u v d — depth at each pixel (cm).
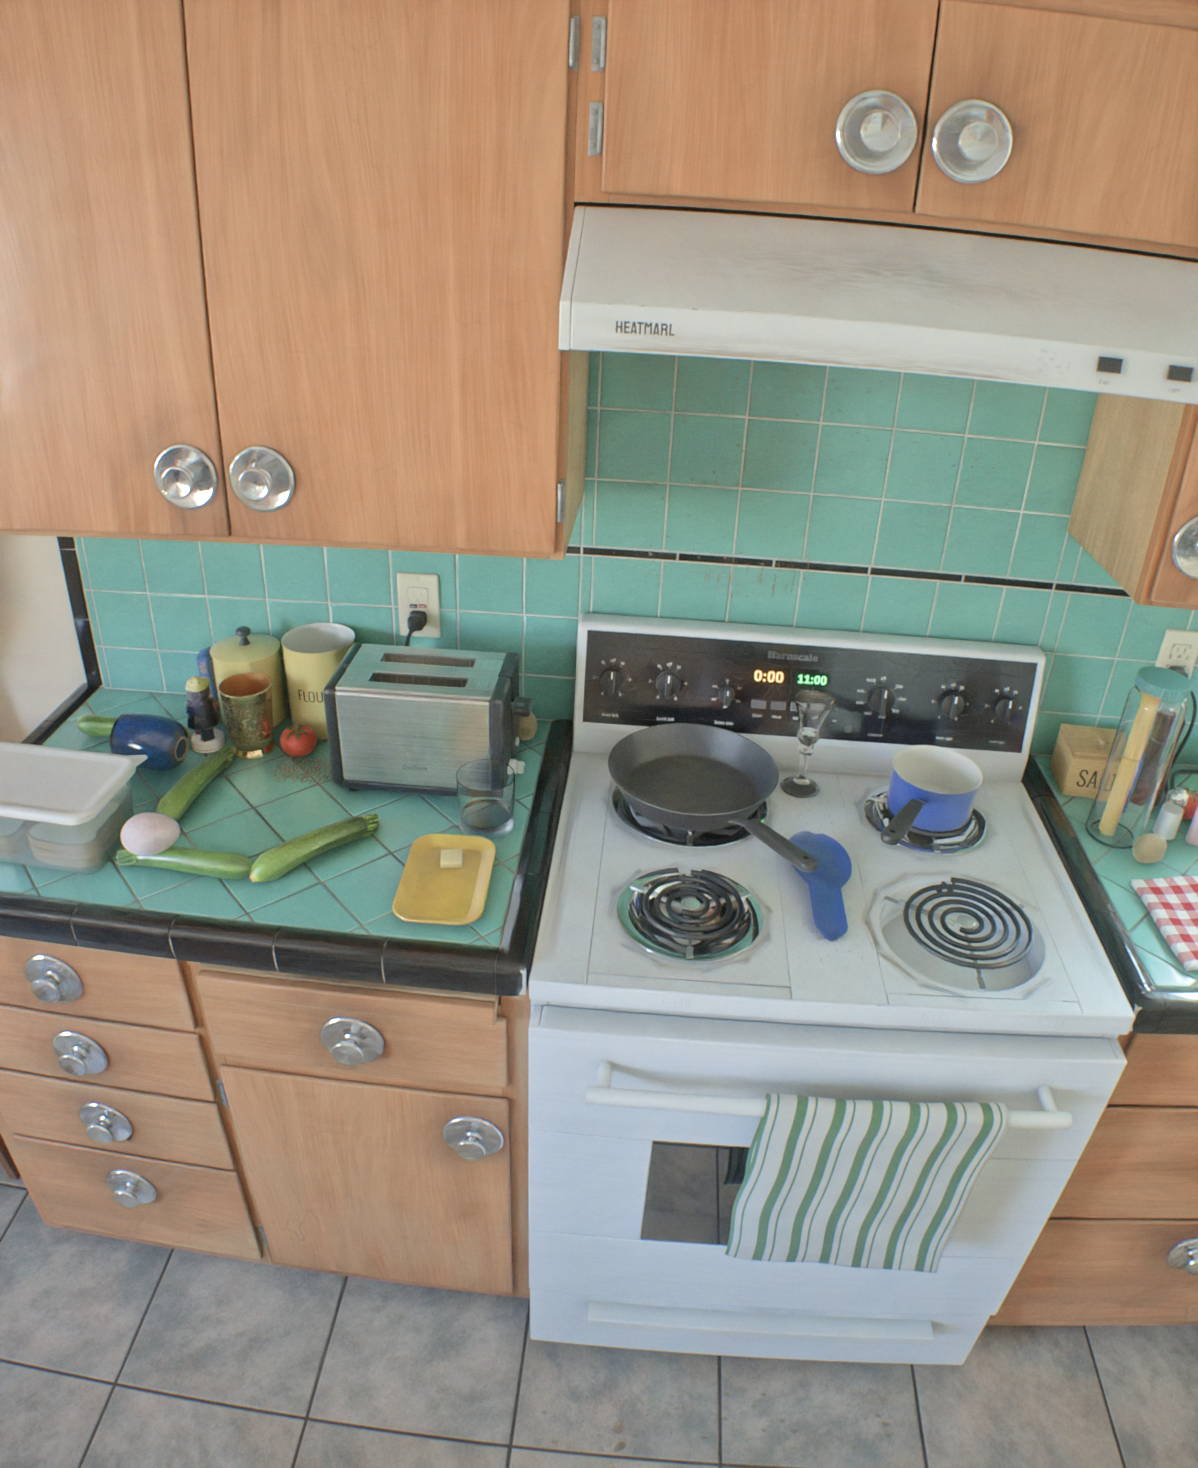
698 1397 160.3
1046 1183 131.5
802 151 104.9
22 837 137.3
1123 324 100.8
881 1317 152.8
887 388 145.5
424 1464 148.6
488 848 143.4
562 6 99.5
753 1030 123.5
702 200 109.3
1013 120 101.0
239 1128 148.2
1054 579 157.5
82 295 118.2
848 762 167.1
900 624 163.7
